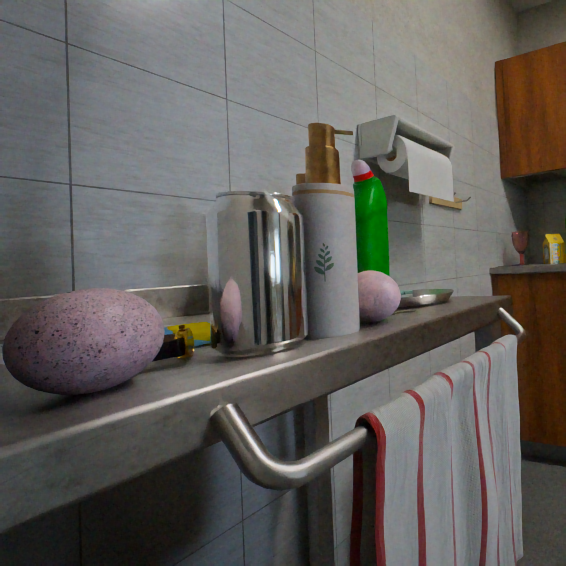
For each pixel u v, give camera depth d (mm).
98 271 508
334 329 331
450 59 1466
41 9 475
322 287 328
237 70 697
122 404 181
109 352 189
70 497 154
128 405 179
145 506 539
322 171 342
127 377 205
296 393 251
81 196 498
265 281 269
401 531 265
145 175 562
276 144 760
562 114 1726
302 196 329
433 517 298
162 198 579
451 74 1467
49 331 176
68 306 185
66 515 469
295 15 820
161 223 576
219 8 674
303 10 840
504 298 594
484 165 1688
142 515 535
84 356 181
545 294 1576
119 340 192
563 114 1724
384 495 247
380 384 994
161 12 592
